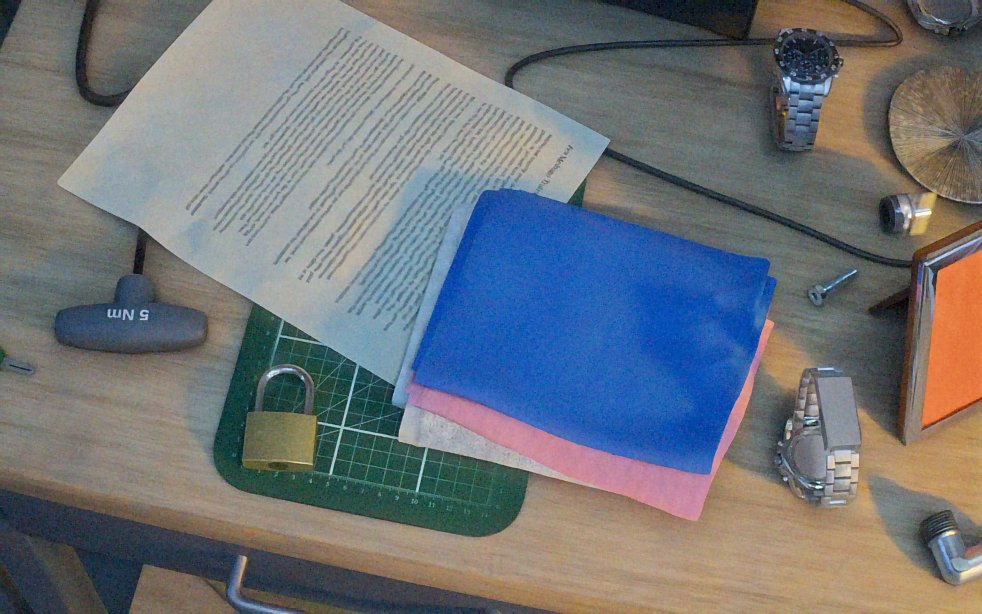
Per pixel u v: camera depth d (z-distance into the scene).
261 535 0.955
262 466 0.953
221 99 1.082
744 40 1.115
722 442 0.953
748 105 1.095
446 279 0.999
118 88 1.085
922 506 0.964
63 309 0.986
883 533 0.955
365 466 0.962
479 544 0.945
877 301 1.028
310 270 1.021
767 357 1.007
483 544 0.945
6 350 0.992
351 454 0.965
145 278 0.997
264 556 1.033
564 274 1.000
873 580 0.941
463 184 1.054
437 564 0.939
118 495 0.952
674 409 0.962
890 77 1.112
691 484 0.940
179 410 0.978
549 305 0.989
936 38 1.130
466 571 0.938
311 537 0.944
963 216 1.061
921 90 1.096
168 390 0.983
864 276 1.037
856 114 1.096
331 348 0.997
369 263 1.025
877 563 0.946
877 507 0.963
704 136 1.082
